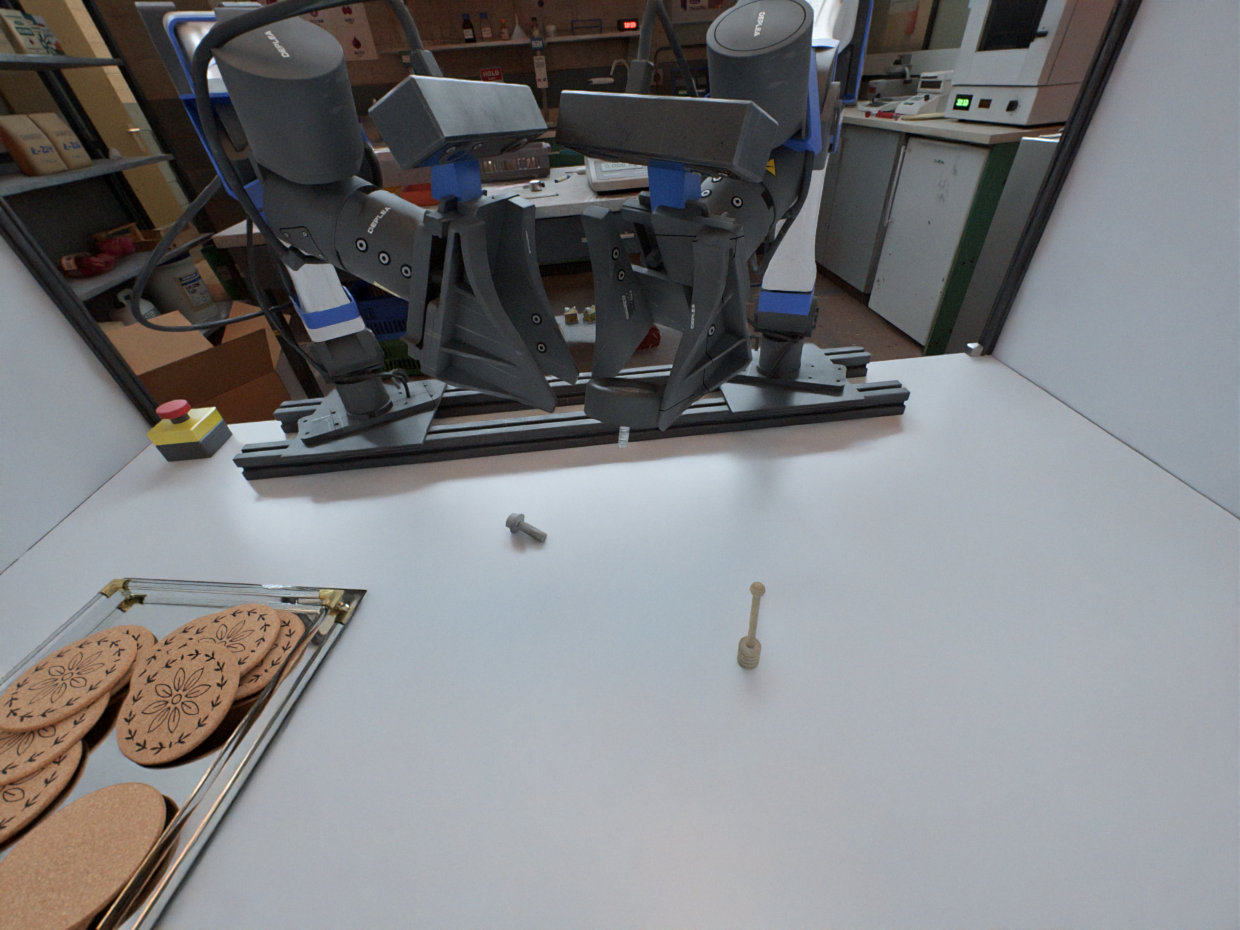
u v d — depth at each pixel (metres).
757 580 0.545
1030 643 0.469
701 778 0.397
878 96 2.984
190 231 2.894
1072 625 0.481
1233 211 0.550
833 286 3.267
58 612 0.570
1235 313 0.557
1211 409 0.587
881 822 0.367
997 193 2.003
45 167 2.210
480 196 0.304
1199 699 0.422
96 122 3.903
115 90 4.326
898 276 2.562
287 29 0.254
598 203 1.574
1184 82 0.582
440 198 0.291
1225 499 0.583
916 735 0.412
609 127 0.267
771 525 0.608
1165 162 0.608
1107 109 0.668
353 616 0.540
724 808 0.380
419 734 0.438
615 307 0.350
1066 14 1.705
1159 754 0.391
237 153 0.308
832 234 3.111
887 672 0.455
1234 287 0.555
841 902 0.334
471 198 0.296
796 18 0.270
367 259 0.306
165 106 3.360
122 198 2.876
